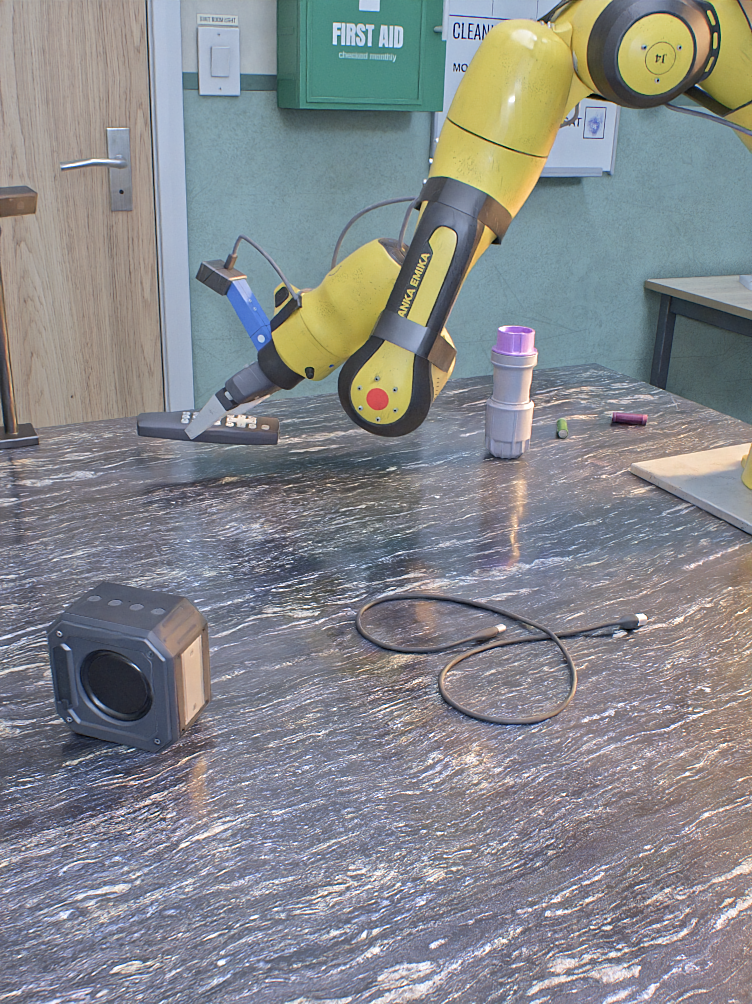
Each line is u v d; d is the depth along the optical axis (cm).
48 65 170.5
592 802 65.4
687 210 240.1
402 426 100.9
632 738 72.1
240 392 110.3
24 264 181.2
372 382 98.6
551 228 225.7
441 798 65.4
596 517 109.6
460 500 113.0
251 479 117.0
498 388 123.0
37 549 98.0
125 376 197.2
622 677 79.7
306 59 175.9
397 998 50.6
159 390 201.2
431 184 95.4
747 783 67.5
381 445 129.3
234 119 187.3
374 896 57.2
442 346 100.3
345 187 201.6
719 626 87.8
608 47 84.5
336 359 109.6
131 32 174.2
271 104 189.1
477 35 199.9
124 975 51.3
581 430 137.6
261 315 114.2
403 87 185.5
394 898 57.1
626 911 56.5
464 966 52.6
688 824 63.6
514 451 125.2
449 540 102.9
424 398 99.5
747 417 275.2
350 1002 50.3
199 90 182.0
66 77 172.5
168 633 66.0
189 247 192.8
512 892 57.8
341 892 57.4
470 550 100.9
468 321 225.6
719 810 64.9
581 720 74.1
